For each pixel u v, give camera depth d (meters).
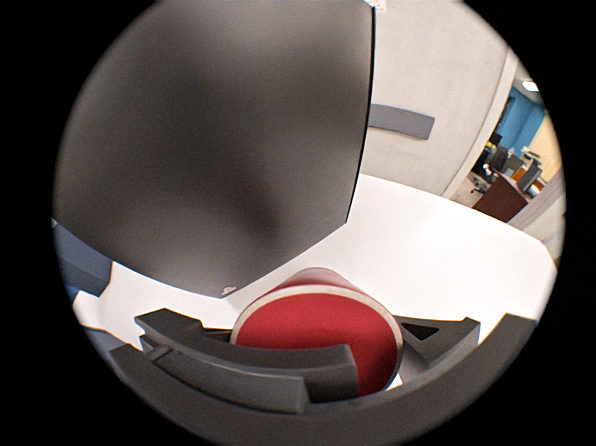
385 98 0.346
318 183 0.117
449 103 0.233
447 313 0.096
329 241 0.215
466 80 0.140
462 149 0.306
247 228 0.098
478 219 0.195
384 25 0.147
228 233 0.089
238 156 0.062
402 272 0.160
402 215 0.240
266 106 0.054
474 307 0.080
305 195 0.117
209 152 0.051
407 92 0.292
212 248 0.086
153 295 0.123
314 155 0.094
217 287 0.120
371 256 0.188
